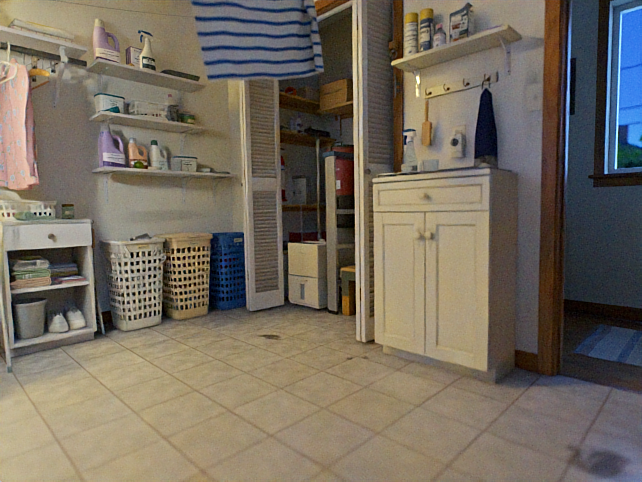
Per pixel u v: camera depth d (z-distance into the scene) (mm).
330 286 2905
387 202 1944
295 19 1720
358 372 1853
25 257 2198
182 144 3111
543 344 1780
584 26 2689
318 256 2943
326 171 2859
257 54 1604
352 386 1708
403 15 2178
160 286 2691
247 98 2869
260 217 3006
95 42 2537
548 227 1736
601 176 2645
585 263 2774
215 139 3318
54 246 2195
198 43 3178
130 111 2731
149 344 2306
